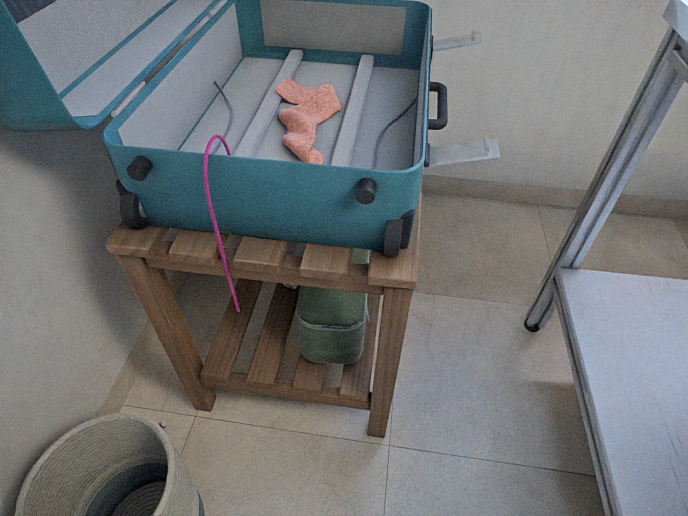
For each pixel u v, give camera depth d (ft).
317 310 2.544
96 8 2.157
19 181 2.052
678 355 2.573
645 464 2.160
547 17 3.415
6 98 1.605
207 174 1.658
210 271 2.012
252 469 2.847
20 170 2.051
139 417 2.195
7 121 1.683
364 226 1.800
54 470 2.158
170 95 2.222
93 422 2.204
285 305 3.120
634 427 2.284
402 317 2.012
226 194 1.784
